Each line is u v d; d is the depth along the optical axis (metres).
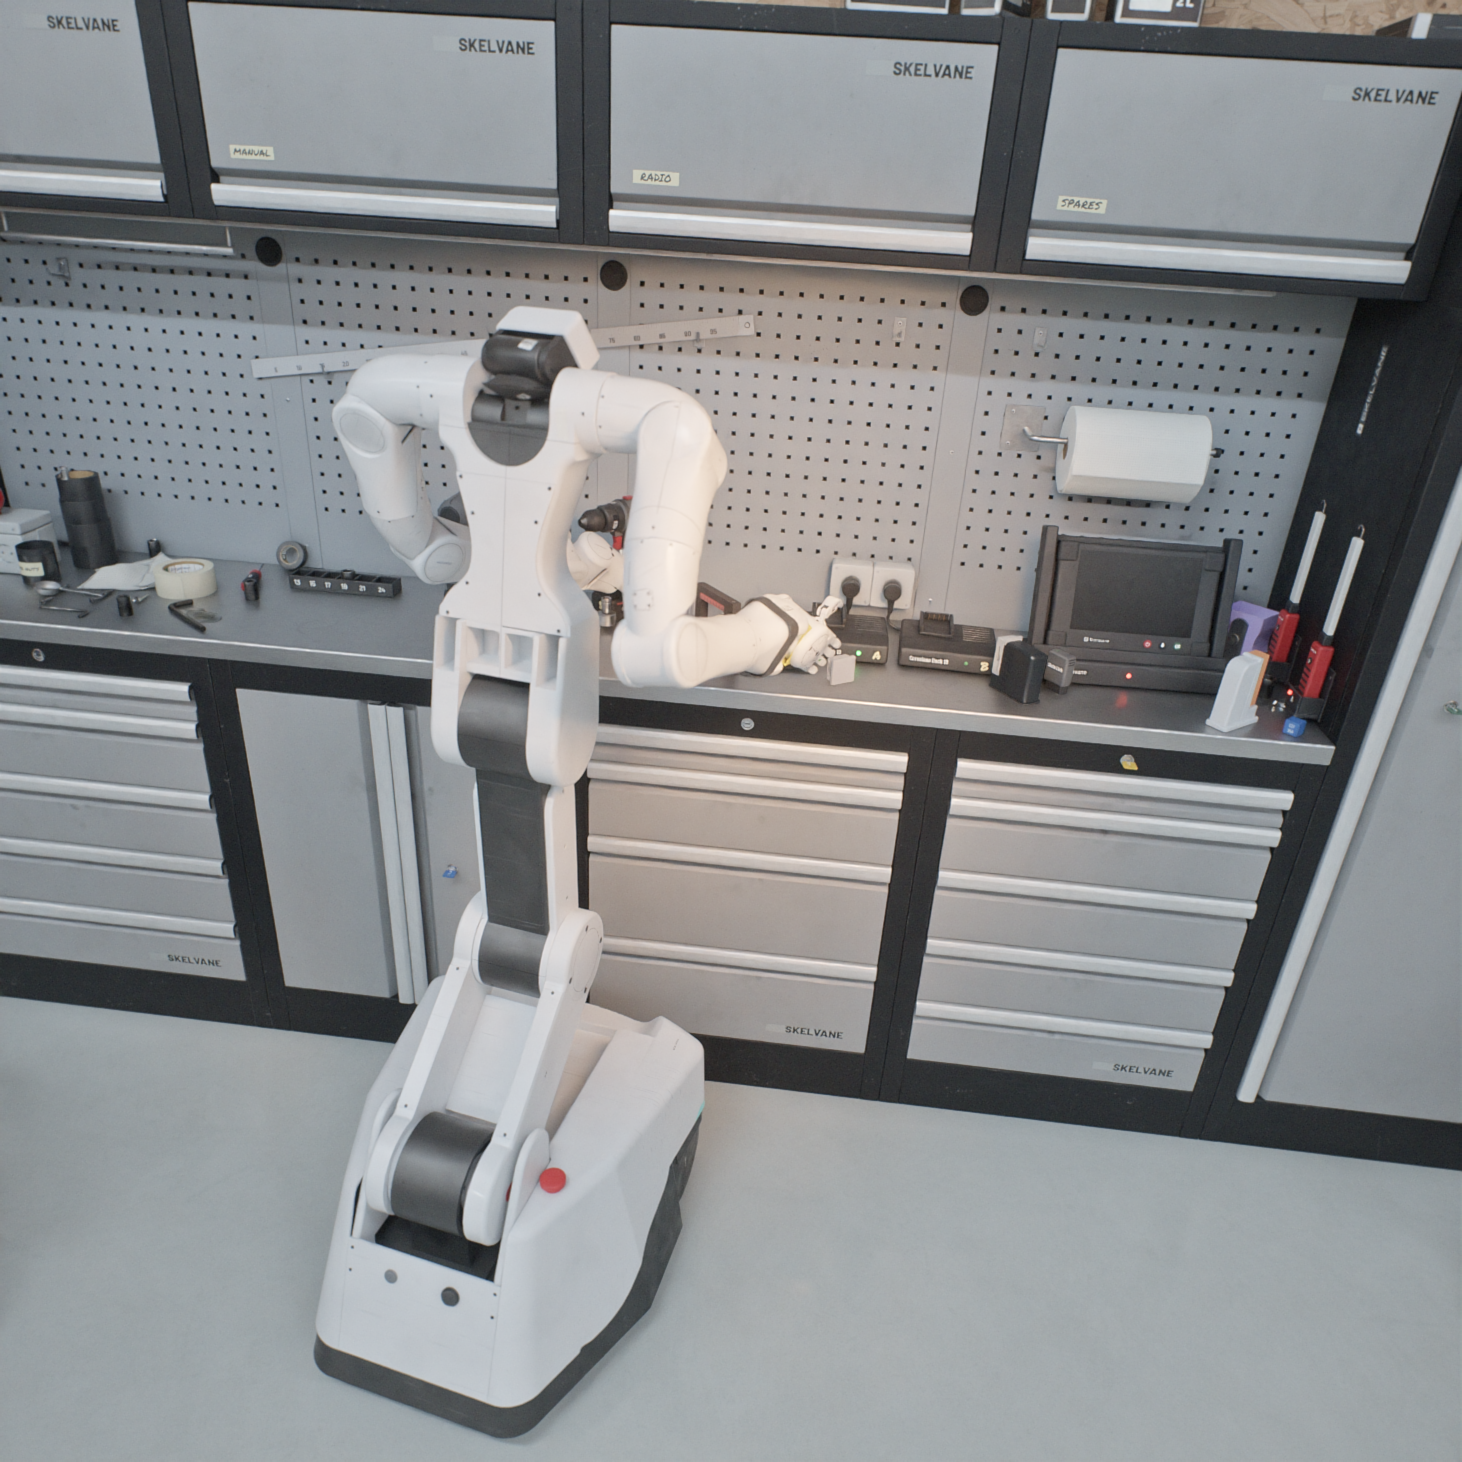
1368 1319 1.942
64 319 2.201
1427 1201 2.185
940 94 1.658
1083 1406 1.771
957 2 1.837
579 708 1.541
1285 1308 1.952
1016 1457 1.693
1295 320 1.968
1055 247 1.724
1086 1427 1.741
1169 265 1.721
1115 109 1.643
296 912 2.274
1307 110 1.618
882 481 2.203
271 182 1.832
